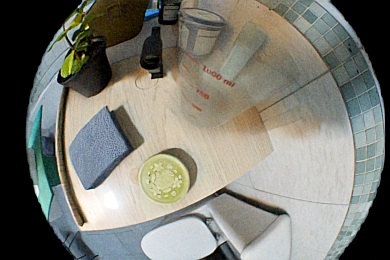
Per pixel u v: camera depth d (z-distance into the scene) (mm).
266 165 261
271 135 220
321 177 115
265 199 295
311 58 83
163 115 165
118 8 66
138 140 144
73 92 107
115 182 117
